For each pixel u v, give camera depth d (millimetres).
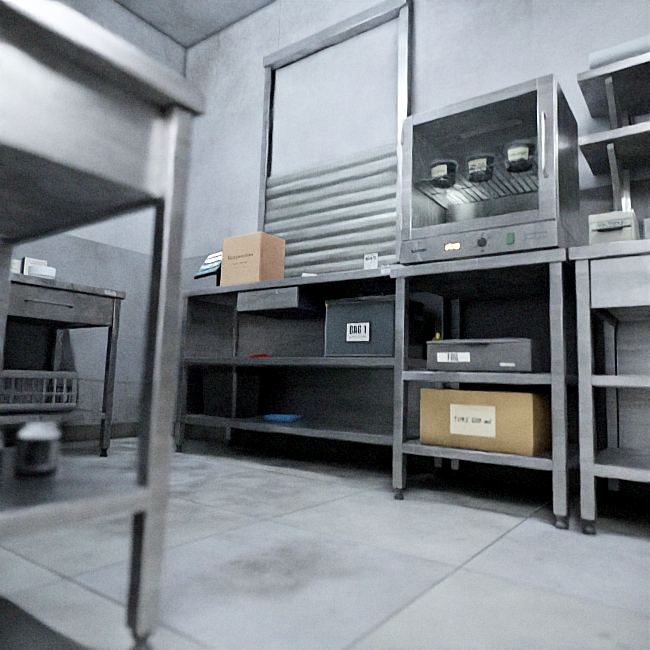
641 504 1901
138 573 763
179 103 838
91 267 3242
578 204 1951
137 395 3470
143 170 820
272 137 3274
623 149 1895
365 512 1659
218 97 3644
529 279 1888
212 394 2839
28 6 641
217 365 3096
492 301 2335
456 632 876
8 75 662
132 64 758
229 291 2689
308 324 2894
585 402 1527
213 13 3539
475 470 2295
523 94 1748
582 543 1401
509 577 1136
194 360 2818
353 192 2832
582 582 1120
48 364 3005
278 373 2984
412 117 1991
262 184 3214
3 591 982
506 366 1714
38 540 1284
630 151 1909
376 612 943
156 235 829
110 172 773
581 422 1527
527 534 1470
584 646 843
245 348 3162
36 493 720
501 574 1152
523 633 880
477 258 1755
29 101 682
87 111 747
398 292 1936
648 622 937
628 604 1013
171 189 826
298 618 909
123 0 3442
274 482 2091
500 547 1344
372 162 2781
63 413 2488
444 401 1825
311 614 926
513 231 1712
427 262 1908
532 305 2230
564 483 1536
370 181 2763
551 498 1955
